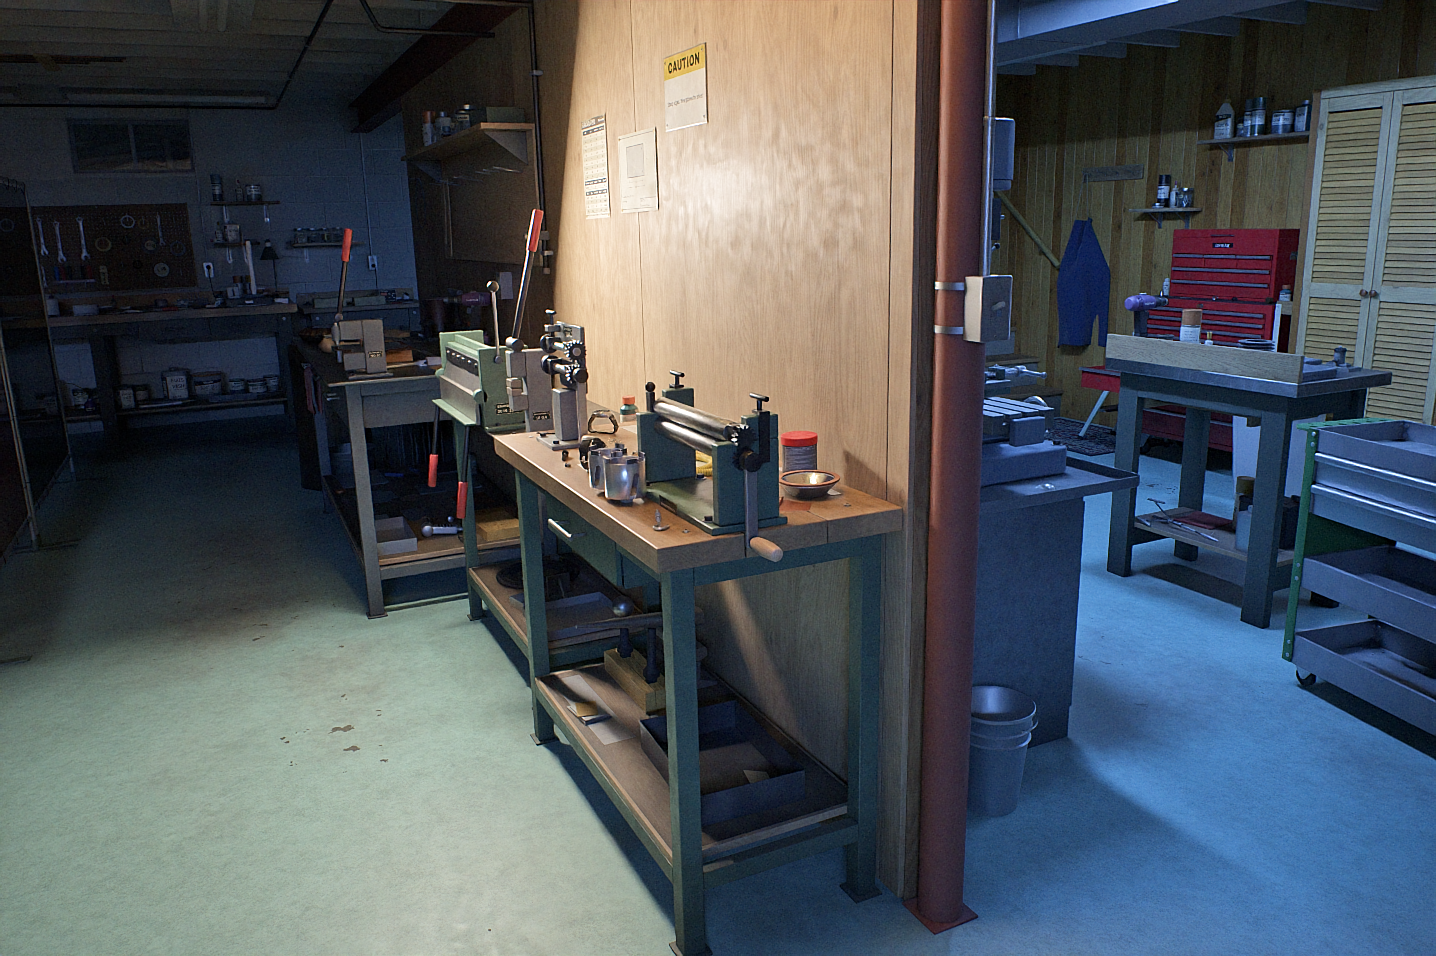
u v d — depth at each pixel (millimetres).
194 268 7613
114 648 3518
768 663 2515
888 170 1828
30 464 4774
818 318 2105
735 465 1749
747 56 2230
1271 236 5213
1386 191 4535
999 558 2530
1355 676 2798
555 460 2369
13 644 3567
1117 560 4008
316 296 8041
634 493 1976
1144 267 6438
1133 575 4013
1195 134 5978
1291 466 4822
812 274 2104
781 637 2435
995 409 2461
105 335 6873
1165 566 4106
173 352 7693
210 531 4909
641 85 2768
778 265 2225
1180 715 2875
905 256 1816
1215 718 2851
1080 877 2177
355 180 8011
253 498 5513
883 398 1933
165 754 2783
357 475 3627
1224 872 2176
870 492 2013
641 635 3076
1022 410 2440
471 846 2342
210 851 2336
